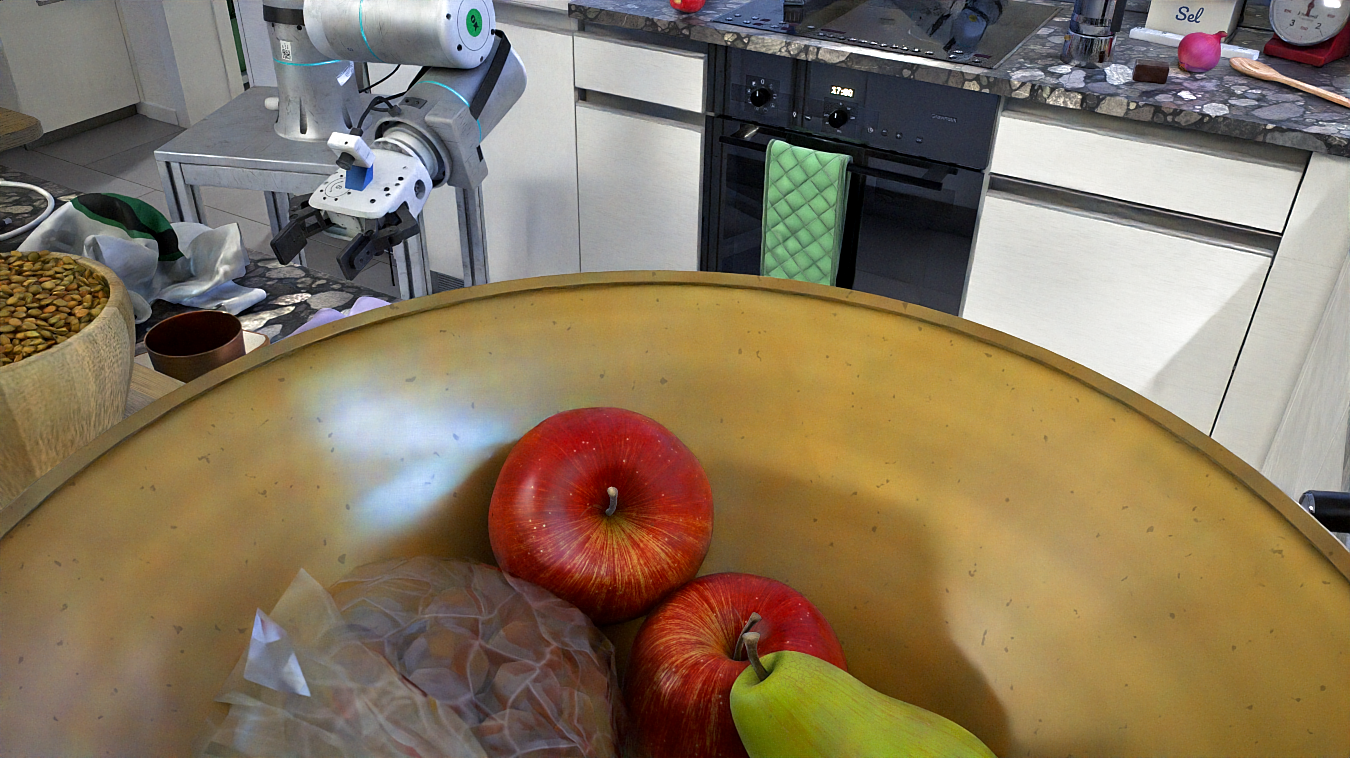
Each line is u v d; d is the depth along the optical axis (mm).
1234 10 2088
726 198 2353
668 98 2308
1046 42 2115
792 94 2158
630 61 2313
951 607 370
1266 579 304
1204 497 329
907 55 2028
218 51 4141
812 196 2164
